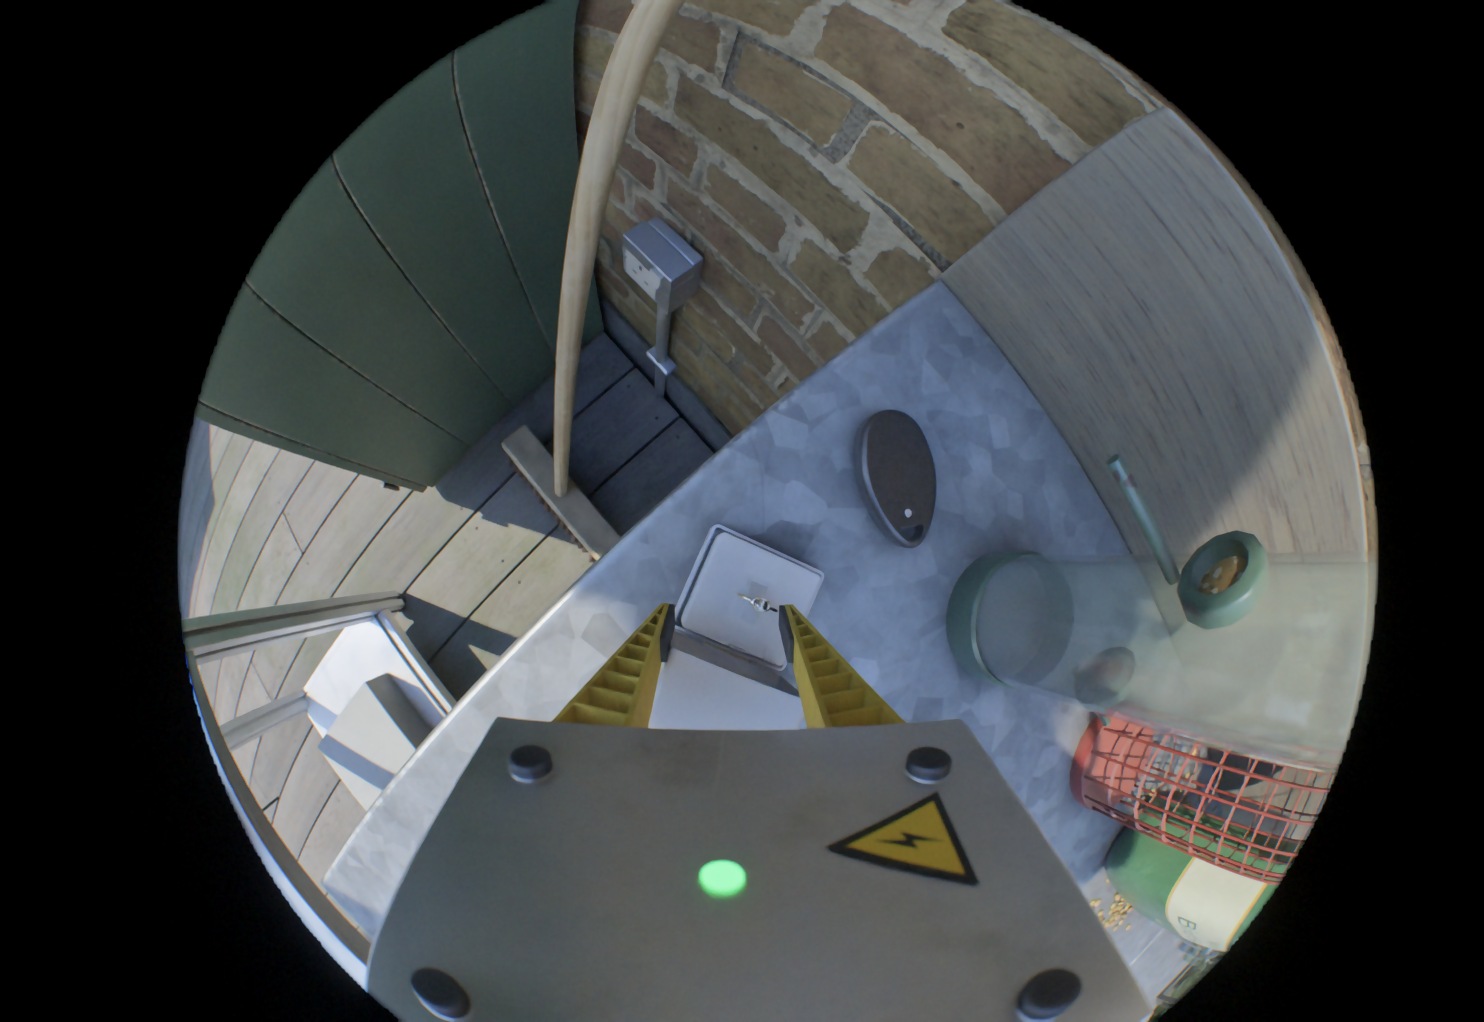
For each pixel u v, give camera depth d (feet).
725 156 1.118
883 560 0.804
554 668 0.701
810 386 0.782
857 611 0.795
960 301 0.843
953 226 0.839
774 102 0.836
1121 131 0.324
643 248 1.602
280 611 1.545
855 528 0.795
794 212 1.146
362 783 2.248
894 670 0.807
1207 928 0.491
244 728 1.481
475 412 2.775
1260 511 0.544
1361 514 0.284
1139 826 0.708
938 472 0.826
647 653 0.496
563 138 1.321
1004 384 0.858
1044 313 0.703
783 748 0.230
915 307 0.823
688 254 1.643
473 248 1.538
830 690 0.464
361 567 2.998
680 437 3.524
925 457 0.775
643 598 0.729
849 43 0.558
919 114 0.640
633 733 0.234
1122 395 0.686
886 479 0.761
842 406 0.792
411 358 1.790
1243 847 0.552
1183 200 0.334
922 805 0.188
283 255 0.606
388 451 2.199
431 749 0.652
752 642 0.697
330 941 0.585
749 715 0.572
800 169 0.982
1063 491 0.884
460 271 1.597
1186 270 0.419
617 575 0.722
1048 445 0.878
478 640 3.215
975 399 0.844
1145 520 0.408
